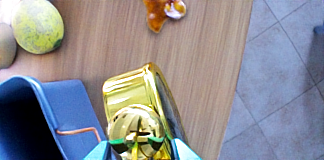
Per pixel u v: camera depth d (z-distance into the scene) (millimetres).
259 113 1241
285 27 1153
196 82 380
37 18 354
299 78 1170
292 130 1211
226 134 1293
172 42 380
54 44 383
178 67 383
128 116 149
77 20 409
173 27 376
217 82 373
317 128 1178
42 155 395
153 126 149
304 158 1213
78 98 391
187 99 386
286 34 1157
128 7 387
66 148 313
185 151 148
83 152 347
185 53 378
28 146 375
